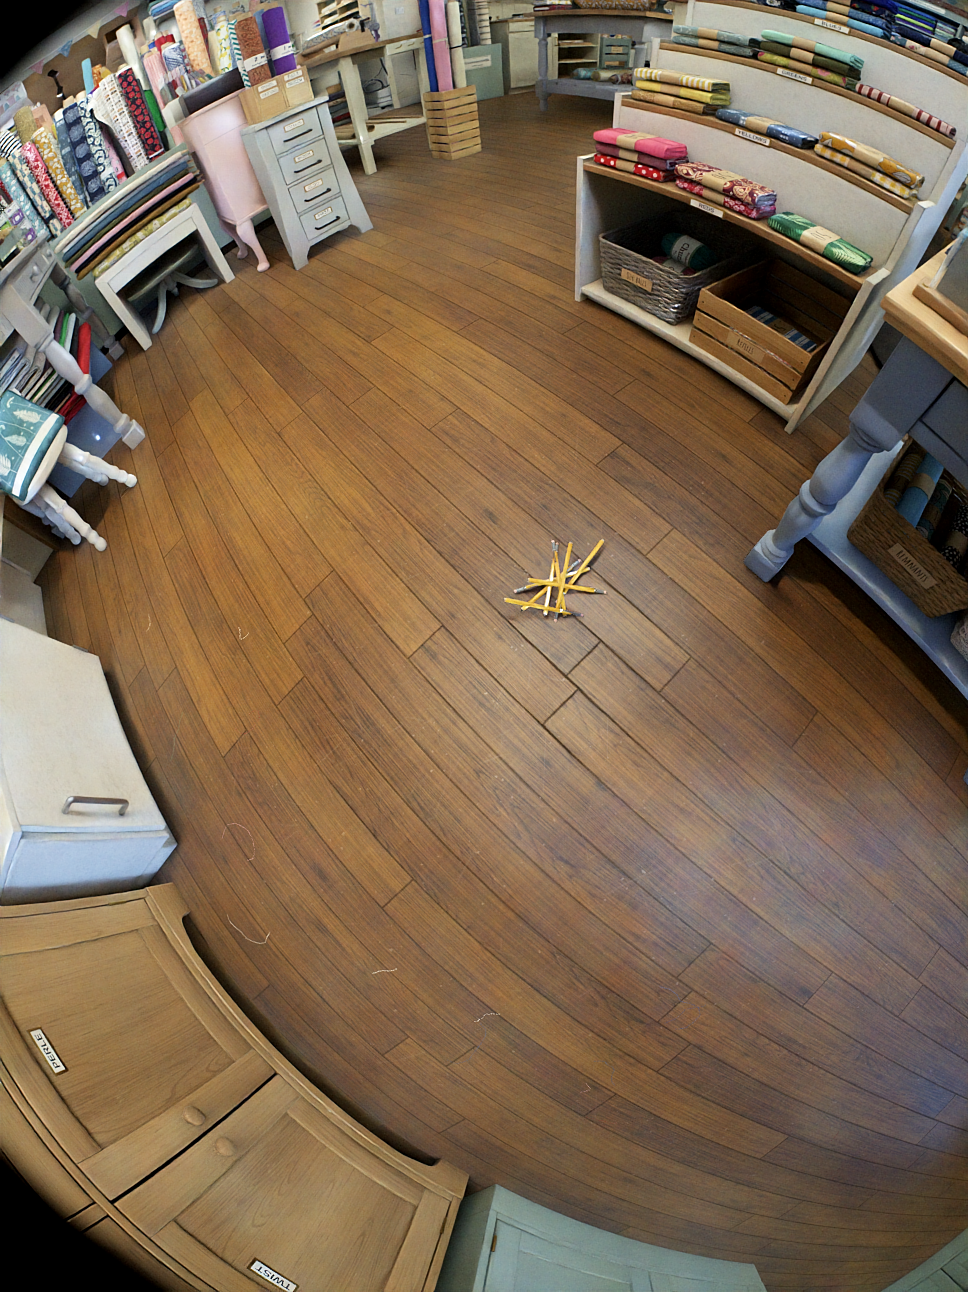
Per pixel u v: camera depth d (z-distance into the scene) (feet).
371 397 2.979
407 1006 1.785
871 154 1.257
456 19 2.399
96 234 1.766
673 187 1.997
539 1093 1.634
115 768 1.666
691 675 2.417
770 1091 1.621
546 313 3.304
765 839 2.153
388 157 5.209
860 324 2.124
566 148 5.041
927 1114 1.372
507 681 2.377
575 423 2.912
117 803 1.432
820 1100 1.561
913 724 2.353
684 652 2.455
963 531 2.140
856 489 2.382
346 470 2.766
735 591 2.575
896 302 0.876
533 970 1.907
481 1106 1.575
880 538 2.039
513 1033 1.772
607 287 3.161
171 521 2.635
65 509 2.038
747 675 2.426
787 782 2.248
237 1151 0.607
